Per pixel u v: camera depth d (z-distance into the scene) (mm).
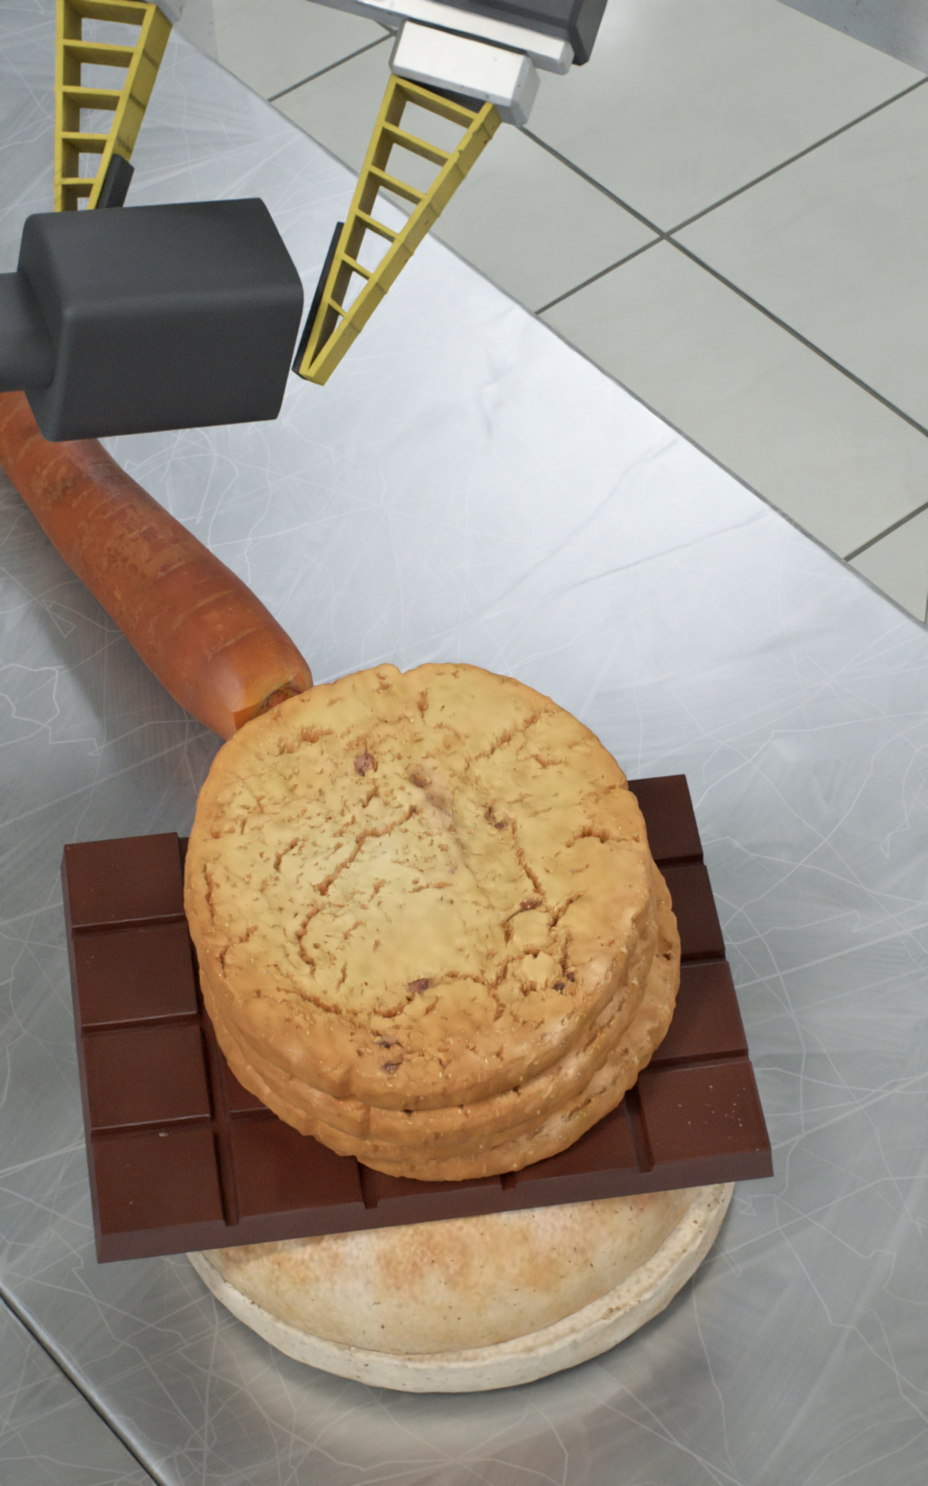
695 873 587
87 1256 595
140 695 685
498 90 644
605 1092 549
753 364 2127
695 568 704
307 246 777
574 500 719
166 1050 562
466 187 2253
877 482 2053
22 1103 618
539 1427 569
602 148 2276
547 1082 528
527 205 2239
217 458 731
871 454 2069
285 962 529
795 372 2121
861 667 684
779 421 2092
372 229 660
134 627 673
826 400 2103
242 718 654
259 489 724
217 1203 545
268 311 636
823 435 2082
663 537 710
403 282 768
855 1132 608
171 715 681
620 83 2323
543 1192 553
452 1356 562
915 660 685
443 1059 519
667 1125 557
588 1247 561
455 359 750
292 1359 580
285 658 657
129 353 630
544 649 690
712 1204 581
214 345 637
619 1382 575
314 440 734
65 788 669
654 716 677
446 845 543
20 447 708
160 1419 573
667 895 574
